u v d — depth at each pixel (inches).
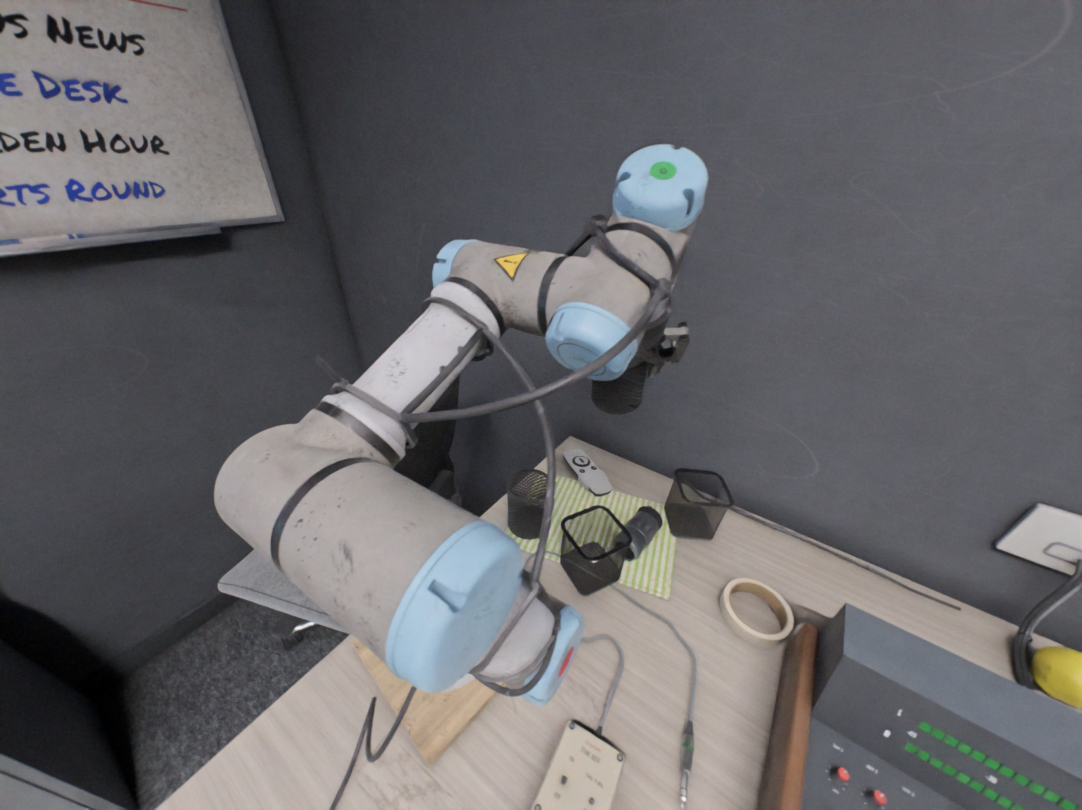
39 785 28.32
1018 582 22.40
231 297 41.18
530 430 41.57
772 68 18.88
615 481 32.39
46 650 38.47
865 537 26.34
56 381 32.99
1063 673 18.85
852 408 23.40
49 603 37.48
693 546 27.11
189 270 37.64
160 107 32.15
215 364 42.07
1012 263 17.23
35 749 29.21
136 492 40.20
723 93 20.35
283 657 47.39
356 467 8.13
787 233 21.45
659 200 10.02
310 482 7.70
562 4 22.68
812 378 23.93
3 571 34.18
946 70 15.93
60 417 33.91
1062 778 12.97
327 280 48.72
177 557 45.50
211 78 33.99
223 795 15.90
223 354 42.36
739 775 16.93
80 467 36.06
